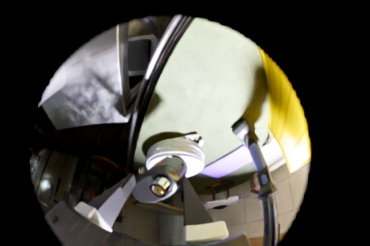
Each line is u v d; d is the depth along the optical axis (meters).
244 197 0.619
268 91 0.091
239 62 0.073
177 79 0.127
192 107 0.175
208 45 0.064
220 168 0.378
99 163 0.812
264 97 0.109
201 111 0.181
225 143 0.260
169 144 0.227
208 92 0.142
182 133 0.238
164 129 0.229
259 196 0.119
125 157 2.010
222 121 0.196
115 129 1.322
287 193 0.240
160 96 0.157
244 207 0.576
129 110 0.233
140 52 0.359
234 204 0.692
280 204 0.266
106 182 1.895
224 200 0.520
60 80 0.059
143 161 0.361
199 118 0.197
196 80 0.126
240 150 0.267
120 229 1.780
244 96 0.129
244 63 0.070
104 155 1.973
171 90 0.146
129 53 0.350
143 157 0.337
